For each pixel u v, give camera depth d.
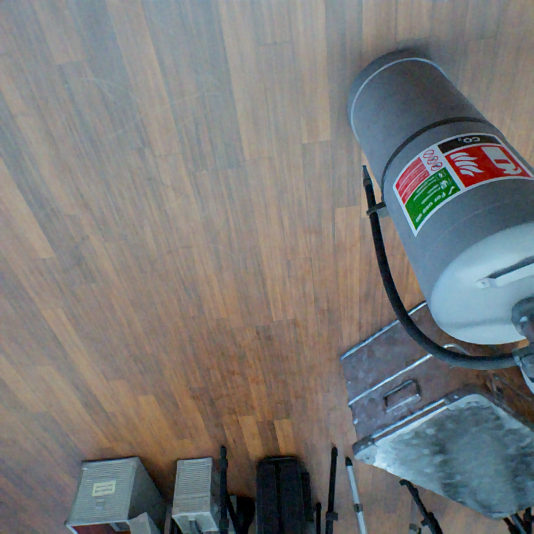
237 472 2.110
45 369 1.558
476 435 1.280
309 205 1.170
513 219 0.505
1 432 1.803
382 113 0.813
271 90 0.976
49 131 1.014
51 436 1.838
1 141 1.024
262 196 1.147
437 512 2.523
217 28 0.893
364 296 1.394
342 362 1.566
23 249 1.223
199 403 1.731
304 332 1.491
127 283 1.318
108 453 1.946
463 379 1.194
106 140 1.033
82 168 1.076
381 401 1.354
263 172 1.103
